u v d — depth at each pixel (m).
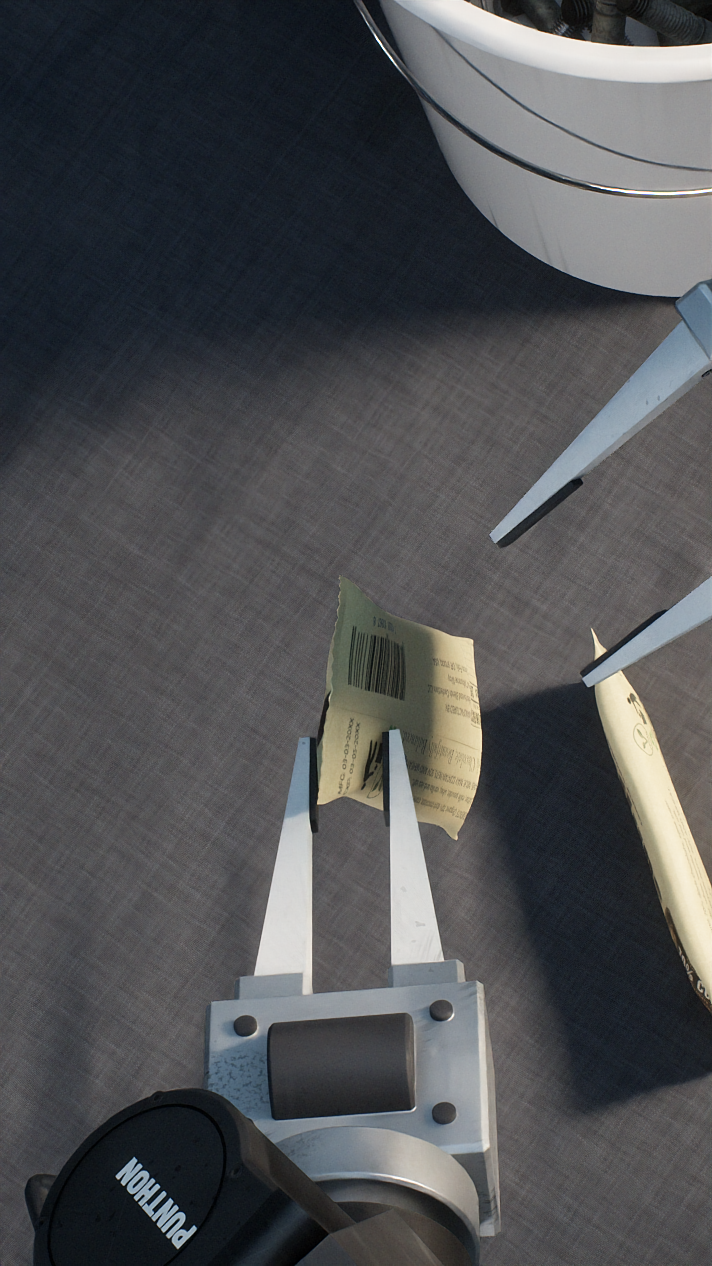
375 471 1.348
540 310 1.359
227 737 1.323
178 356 1.373
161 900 1.307
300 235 1.382
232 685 1.329
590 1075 1.265
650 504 1.329
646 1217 1.247
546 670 1.314
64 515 1.359
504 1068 1.270
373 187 1.385
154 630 1.340
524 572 1.327
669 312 1.352
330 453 1.352
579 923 1.283
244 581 1.341
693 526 1.324
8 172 1.408
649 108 1.153
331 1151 0.804
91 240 1.394
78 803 1.322
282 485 1.351
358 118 1.395
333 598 1.334
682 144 1.185
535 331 1.357
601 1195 1.251
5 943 1.309
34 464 1.367
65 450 1.367
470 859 1.296
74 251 1.393
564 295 1.360
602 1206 1.250
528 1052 1.271
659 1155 1.253
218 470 1.356
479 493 1.339
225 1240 0.715
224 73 1.409
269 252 1.382
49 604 1.348
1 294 1.391
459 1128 0.822
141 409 1.368
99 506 1.358
